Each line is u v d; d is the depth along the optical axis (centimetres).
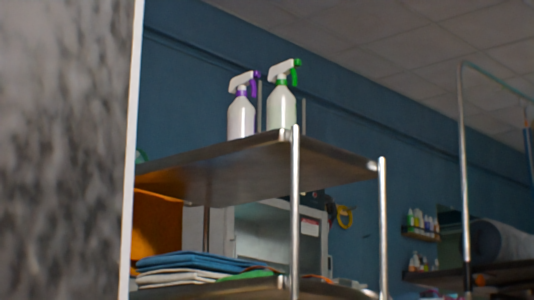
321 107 637.4
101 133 96.4
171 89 531.3
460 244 343.5
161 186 252.8
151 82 520.2
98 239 93.9
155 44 527.9
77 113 91.8
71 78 91.1
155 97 520.5
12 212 79.2
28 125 82.8
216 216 462.2
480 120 784.2
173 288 223.4
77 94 92.0
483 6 566.5
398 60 656.1
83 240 90.9
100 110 96.6
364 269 643.4
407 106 726.6
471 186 784.1
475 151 801.1
